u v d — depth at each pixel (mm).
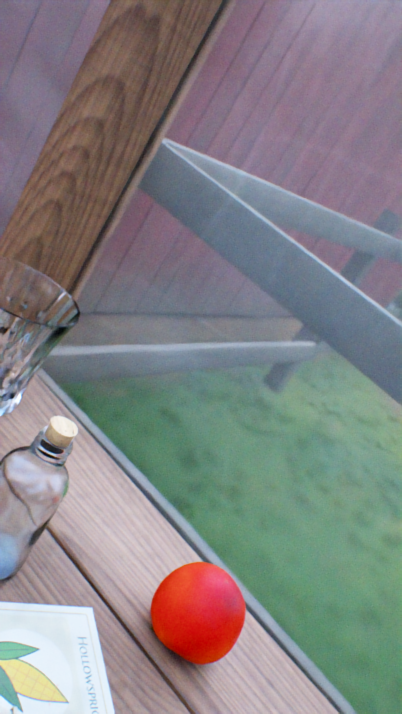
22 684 300
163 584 367
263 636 421
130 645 356
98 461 483
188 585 356
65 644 331
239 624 358
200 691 356
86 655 332
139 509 462
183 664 365
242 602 365
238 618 357
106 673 332
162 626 352
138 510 460
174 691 351
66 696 307
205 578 360
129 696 328
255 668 393
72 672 319
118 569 400
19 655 311
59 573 371
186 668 364
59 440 313
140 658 352
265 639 420
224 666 381
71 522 412
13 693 294
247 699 369
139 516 455
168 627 350
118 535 426
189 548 456
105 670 333
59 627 337
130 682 336
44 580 361
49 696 302
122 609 374
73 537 401
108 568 396
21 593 345
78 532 408
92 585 381
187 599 350
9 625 322
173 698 342
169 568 426
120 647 351
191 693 351
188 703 346
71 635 337
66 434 312
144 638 365
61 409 514
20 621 327
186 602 350
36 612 337
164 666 356
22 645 316
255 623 428
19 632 322
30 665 310
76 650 331
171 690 346
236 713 357
